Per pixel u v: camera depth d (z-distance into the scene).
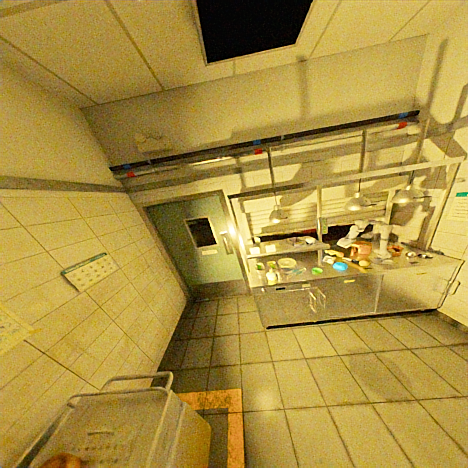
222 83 1.137
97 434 0.563
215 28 0.754
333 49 1.030
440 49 0.998
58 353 0.719
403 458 0.748
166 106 1.195
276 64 1.077
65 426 0.603
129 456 0.502
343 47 1.027
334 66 1.100
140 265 1.407
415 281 1.233
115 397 0.672
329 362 1.195
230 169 1.357
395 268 1.179
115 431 0.563
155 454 0.519
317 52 1.033
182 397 1.126
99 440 0.547
